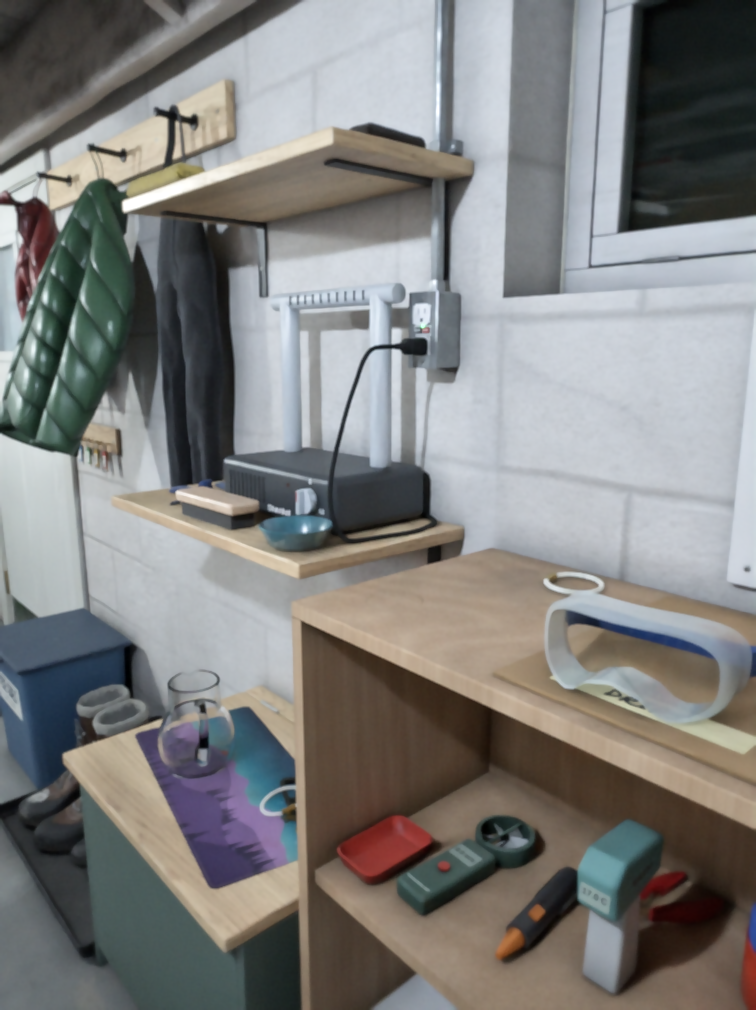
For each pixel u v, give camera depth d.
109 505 2.131
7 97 1.989
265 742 1.370
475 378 1.034
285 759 1.313
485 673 0.643
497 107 0.943
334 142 0.834
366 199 1.149
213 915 0.954
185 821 1.142
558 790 1.007
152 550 1.948
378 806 0.952
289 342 1.210
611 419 0.884
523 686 0.614
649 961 0.761
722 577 0.810
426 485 1.138
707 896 0.851
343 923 0.944
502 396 1.003
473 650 0.692
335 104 1.171
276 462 1.134
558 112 0.994
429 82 1.021
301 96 1.231
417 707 0.972
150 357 1.795
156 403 1.806
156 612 1.986
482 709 1.066
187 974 1.092
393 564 1.223
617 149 0.967
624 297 0.850
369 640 0.730
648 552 0.872
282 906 0.971
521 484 1.000
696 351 0.796
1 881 1.673
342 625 0.760
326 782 0.884
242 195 1.112
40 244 1.865
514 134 0.945
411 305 1.039
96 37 1.542
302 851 0.887
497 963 0.759
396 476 1.072
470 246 1.008
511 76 0.925
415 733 0.977
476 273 1.007
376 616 0.780
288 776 1.261
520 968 0.752
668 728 0.542
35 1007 1.353
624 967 0.720
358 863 0.900
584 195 1.011
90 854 1.379
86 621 2.223
